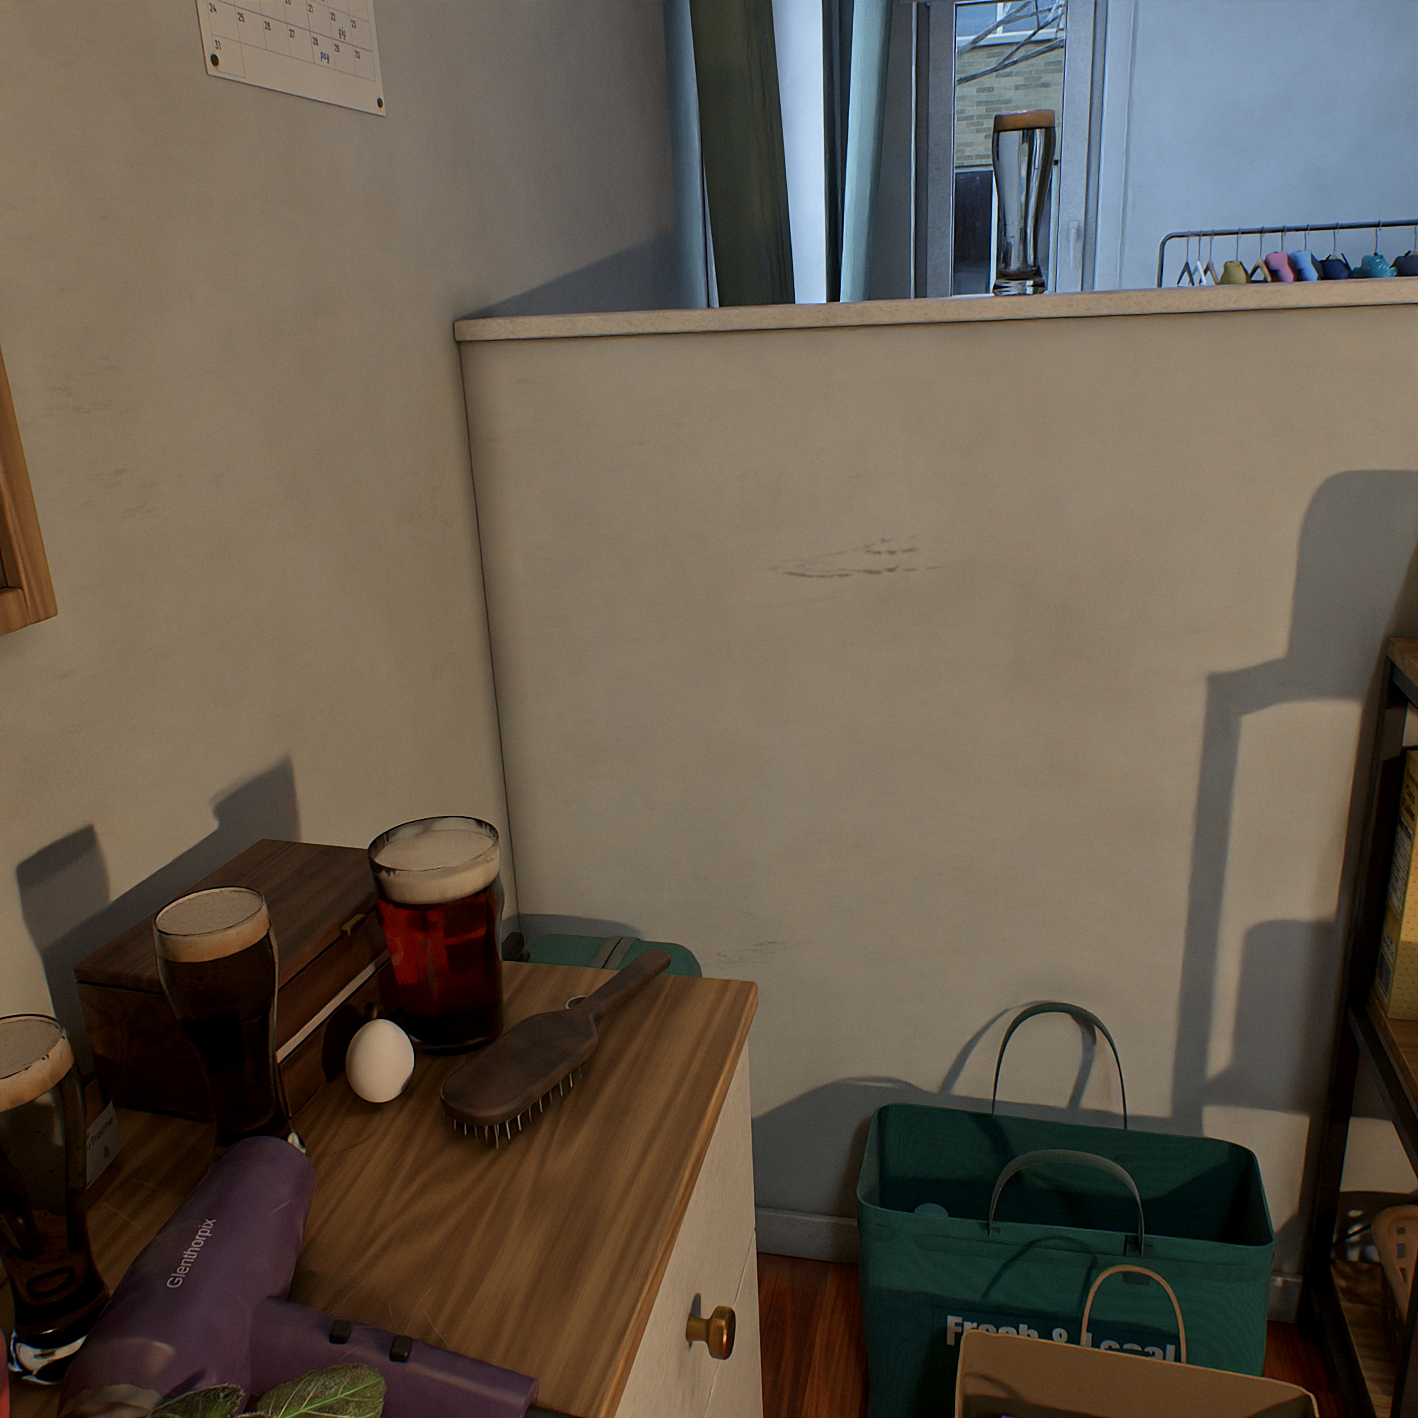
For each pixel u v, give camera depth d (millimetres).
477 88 1462
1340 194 4171
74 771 858
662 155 2231
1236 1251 1264
